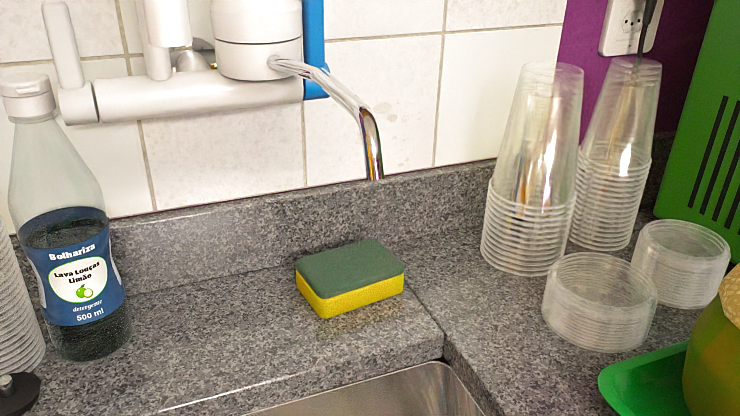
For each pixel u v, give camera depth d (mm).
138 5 397
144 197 549
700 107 621
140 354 505
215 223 574
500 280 611
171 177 549
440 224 685
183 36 241
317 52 458
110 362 496
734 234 609
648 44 694
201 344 517
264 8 403
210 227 574
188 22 243
